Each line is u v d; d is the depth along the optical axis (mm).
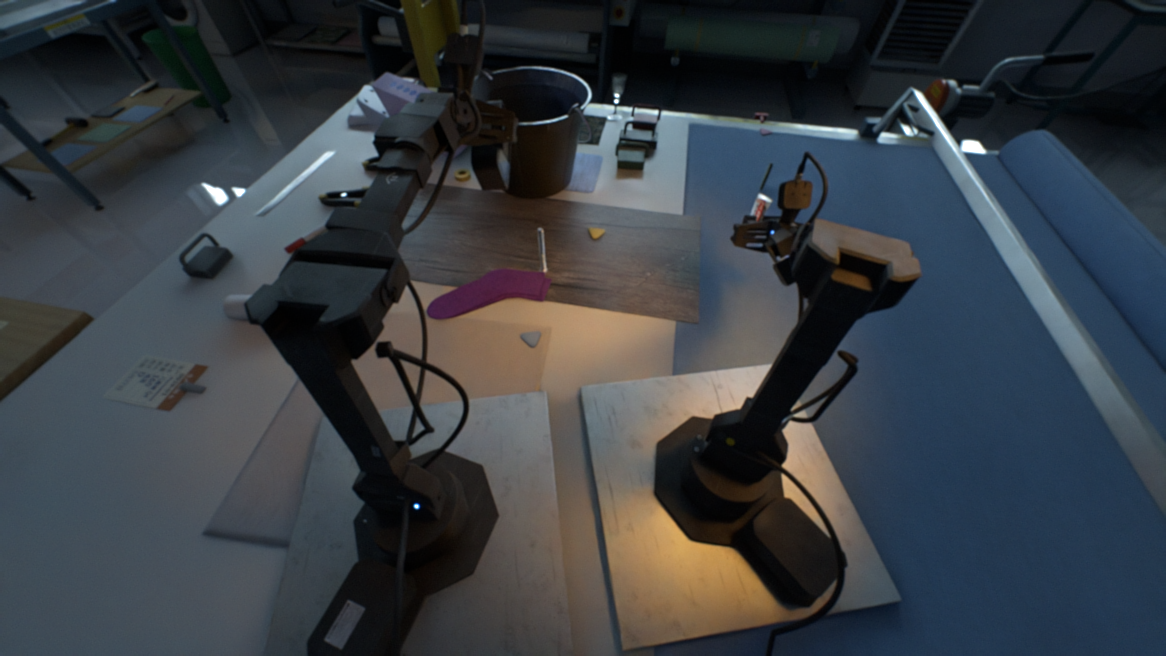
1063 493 705
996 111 3392
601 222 1129
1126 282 954
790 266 631
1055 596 614
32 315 980
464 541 628
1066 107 3229
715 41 3106
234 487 696
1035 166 1229
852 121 3264
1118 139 3135
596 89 3565
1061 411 798
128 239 2338
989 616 598
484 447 727
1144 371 856
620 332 904
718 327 915
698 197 1206
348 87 3539
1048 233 1123
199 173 2740
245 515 669
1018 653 573
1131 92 3349
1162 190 2734
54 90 3449
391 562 610
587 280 996
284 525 661
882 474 721
